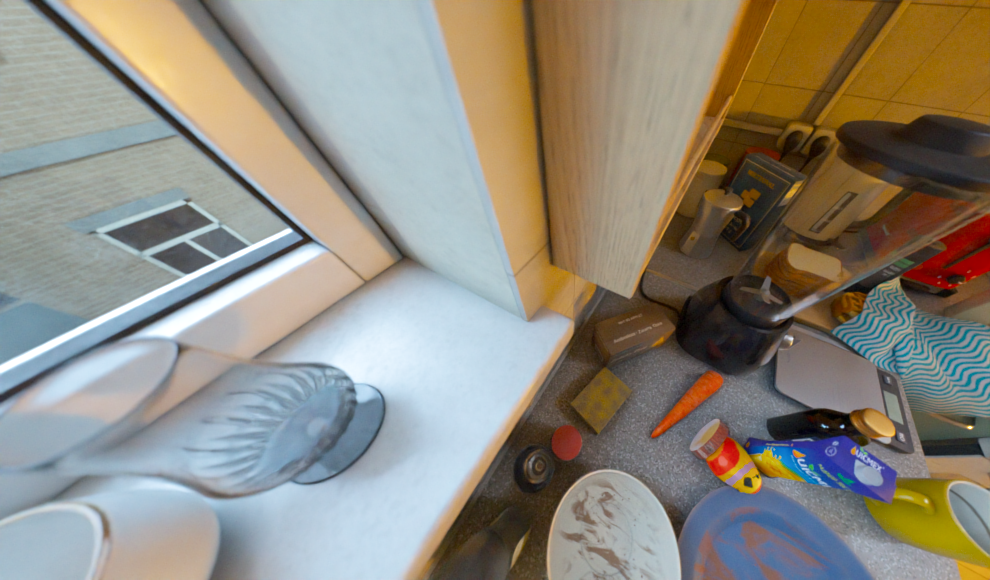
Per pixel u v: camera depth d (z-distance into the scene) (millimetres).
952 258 499
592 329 477
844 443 225
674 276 576
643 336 387
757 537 291
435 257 227
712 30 76
